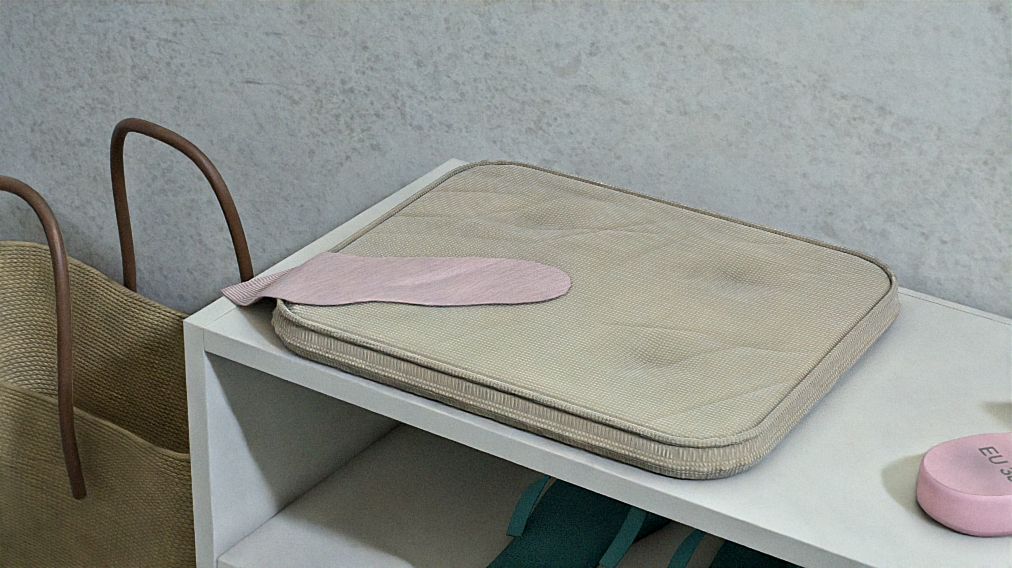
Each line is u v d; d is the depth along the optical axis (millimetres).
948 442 1359
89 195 2057
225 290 1573
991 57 1507
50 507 1853
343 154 1865
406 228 1599
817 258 1575
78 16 1975
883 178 1589
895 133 1570
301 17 1832
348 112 1844
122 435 1745
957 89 1530
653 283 1528
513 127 1755
